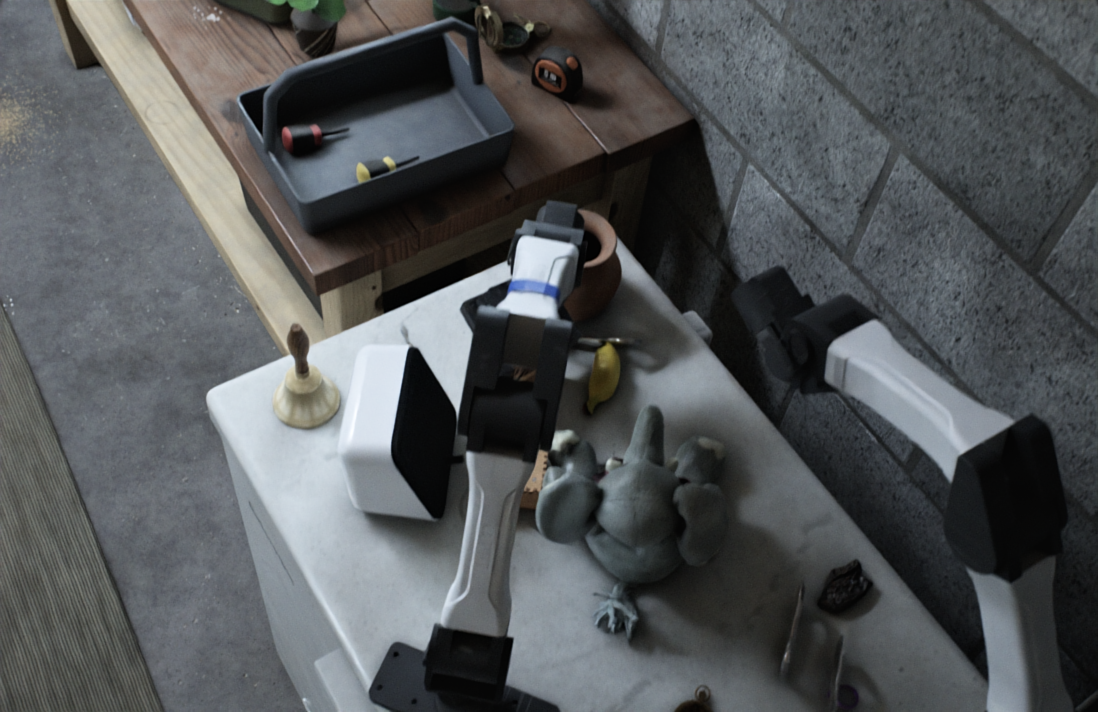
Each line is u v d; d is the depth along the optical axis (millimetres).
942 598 1845
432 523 1491
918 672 1433
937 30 1395
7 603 2274
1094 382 1410
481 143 1713
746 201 1856
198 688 2218
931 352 1633
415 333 1646
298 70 1591
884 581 1494
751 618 1454
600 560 1458
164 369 2586
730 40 1729
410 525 1487
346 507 1494
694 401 1619
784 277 1336
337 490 1506
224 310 2682
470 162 1736
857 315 1268
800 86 1639
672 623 1442
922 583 1874
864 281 1692
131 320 2649
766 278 1330
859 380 1229
